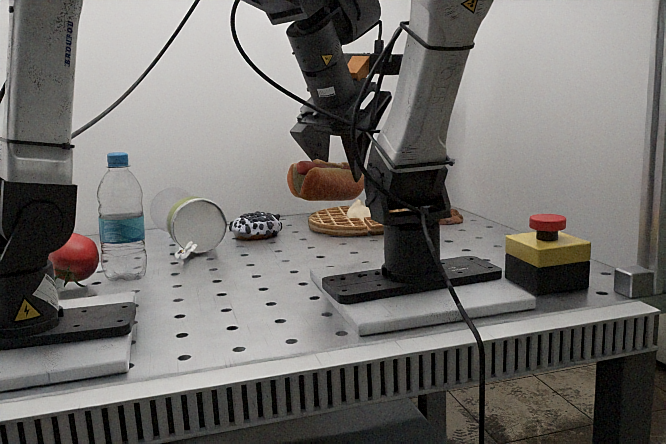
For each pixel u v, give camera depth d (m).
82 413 0.482
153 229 1.085
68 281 0.769
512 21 0.916
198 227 0.894
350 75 0.767
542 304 0.646
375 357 0.546
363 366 0.543
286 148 1.126
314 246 0.921
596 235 0.782
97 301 0.679
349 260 0.840
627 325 0.617
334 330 0.602
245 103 1.090
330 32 0.715
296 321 0.630
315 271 0.753
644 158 0.651
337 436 0.910
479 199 1.067
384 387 0.556
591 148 0.775
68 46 0.556
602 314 0.619
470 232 0.963
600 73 0.745
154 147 1.062
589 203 0.789
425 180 0.666
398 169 0.638
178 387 0.506
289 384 0.530
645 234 0.661
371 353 0.554
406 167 0.634
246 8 1.060
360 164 0.596
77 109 1.017
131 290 0.753
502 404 1.963
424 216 0.647
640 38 0.678
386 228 0.672
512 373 0.588
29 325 0.564
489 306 0.616
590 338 0.606
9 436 0.470
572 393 2.011
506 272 0.729
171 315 0.662
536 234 0.701
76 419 0.482
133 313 0.616
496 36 0.962
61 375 0.514
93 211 1.055
